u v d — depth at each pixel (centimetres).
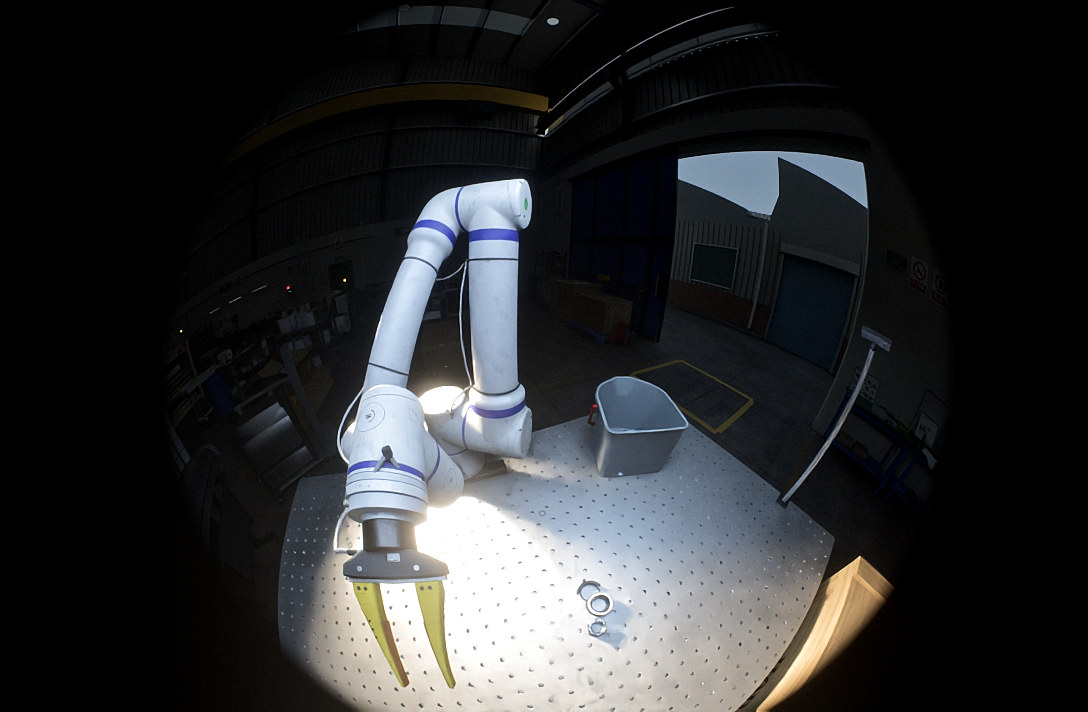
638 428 102.1
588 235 585.2
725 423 231.6
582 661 25.9
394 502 16.6
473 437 61.7
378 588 11.8
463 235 725.9
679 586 42.3
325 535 40.1
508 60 380.6
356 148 378.2
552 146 666.1
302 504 45.0
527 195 44.8
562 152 622.7
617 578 47.5
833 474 129.0
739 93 134.1
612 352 406.9
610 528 62.8
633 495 74.3
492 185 39.8
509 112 560.8
